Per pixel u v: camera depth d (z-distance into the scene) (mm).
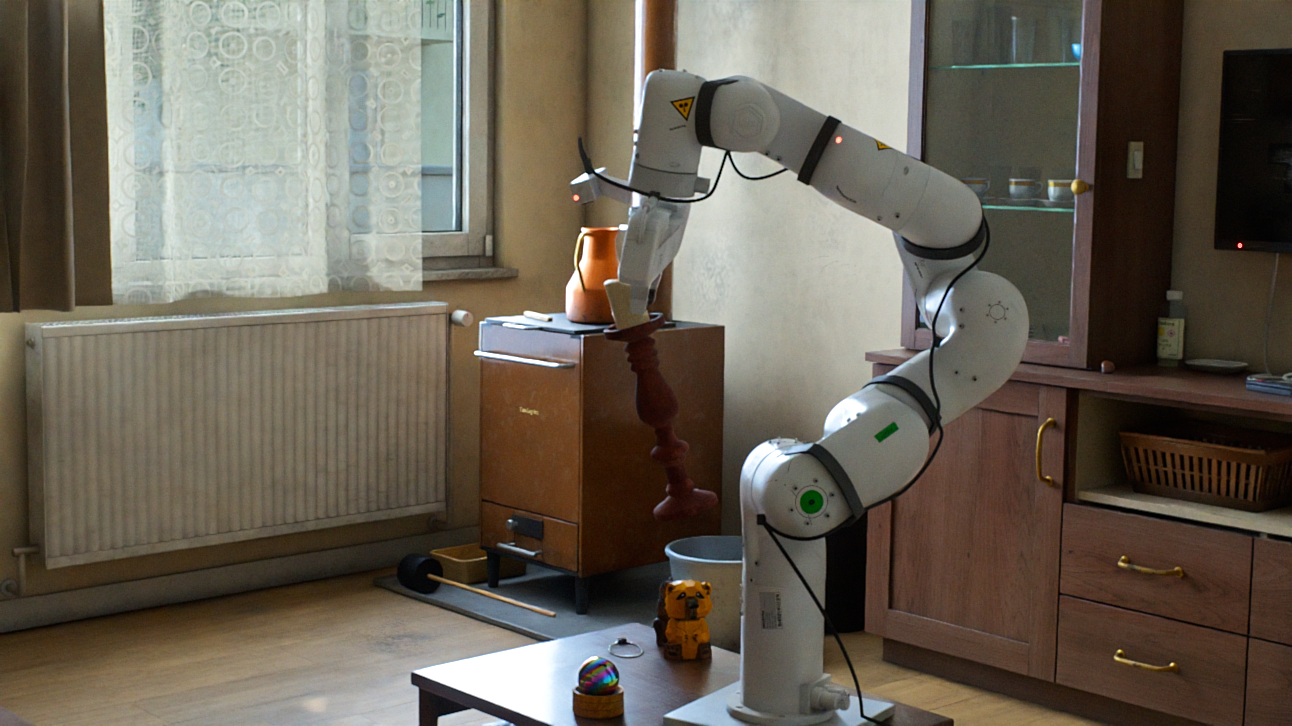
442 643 4508
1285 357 3993
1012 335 2039
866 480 1978
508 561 5182
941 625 4216
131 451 4602
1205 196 4111
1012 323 2036
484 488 5026
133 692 4068
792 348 5082
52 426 4455
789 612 2054
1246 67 3907
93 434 4529
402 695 4078
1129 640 3844
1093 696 3977
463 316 5215
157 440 4650
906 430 1982
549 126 5568
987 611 4125
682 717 2081
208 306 4848
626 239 1977
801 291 5043
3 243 4132
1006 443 4056
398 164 5052
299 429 4927
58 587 4637
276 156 4778
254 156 4769
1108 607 3877
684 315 5397
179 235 4686
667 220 2024
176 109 4629
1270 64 3866
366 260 5074
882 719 2118
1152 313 4150
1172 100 4124
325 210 4975
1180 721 3820
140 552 4644
